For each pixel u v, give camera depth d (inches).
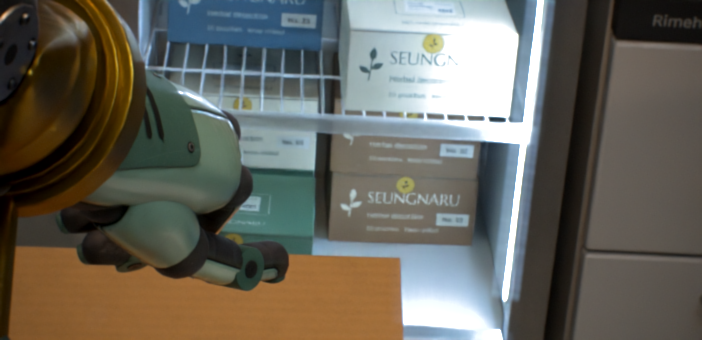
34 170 17.37
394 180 104.04
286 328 40.60
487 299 100.53
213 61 105.58
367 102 92.26
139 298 40.71
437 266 103.72
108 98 17.40
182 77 94.99
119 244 20.02
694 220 92.37
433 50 91.11
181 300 40.78
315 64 106.23
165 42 109.10
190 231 20.26
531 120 88.84
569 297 96.37
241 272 21.53
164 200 19.74
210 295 40.93
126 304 40.59
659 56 88.20
